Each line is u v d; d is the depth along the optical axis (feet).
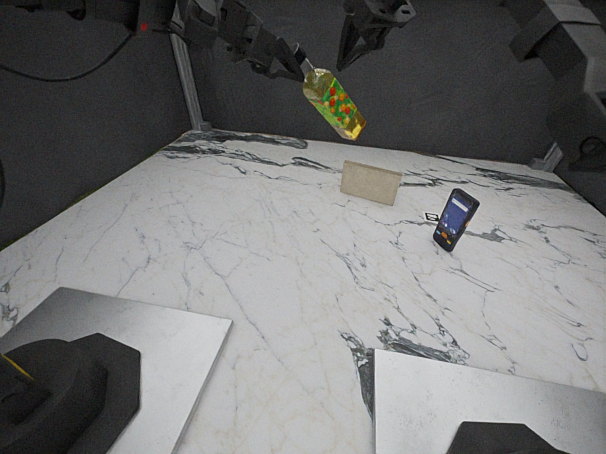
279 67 3.386
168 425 1.137
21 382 0.854
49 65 2.083
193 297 1.700
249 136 3.912
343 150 3.673
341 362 1.425
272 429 1.182
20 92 1.939
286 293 1.758
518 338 1.585
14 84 1.897
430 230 2.362
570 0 0.682
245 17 1.152
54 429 0.960
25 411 0.910
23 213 2.045
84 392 1.056
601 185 2.805
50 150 2.190
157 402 1.200
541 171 3.446
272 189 2.778
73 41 2.209
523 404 1.266
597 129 0.516
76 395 1.022
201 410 1.225
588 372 1.447
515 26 2.761
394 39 2.991
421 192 2.877
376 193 2.620
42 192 2.144
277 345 1.481
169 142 3.552
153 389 1.240
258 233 2.218
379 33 1.249
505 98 3.179
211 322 1.518
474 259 2.098
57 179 2.266
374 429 1.164
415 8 2.805
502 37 2.830
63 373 1.034
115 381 1.233
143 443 1.086
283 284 1.815
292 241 2.161
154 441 1.093
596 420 1.228
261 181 2.897
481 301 1.783
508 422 1.205
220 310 1.636
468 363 1.454
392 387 1.296
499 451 1.098
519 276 1.979
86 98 2.385
